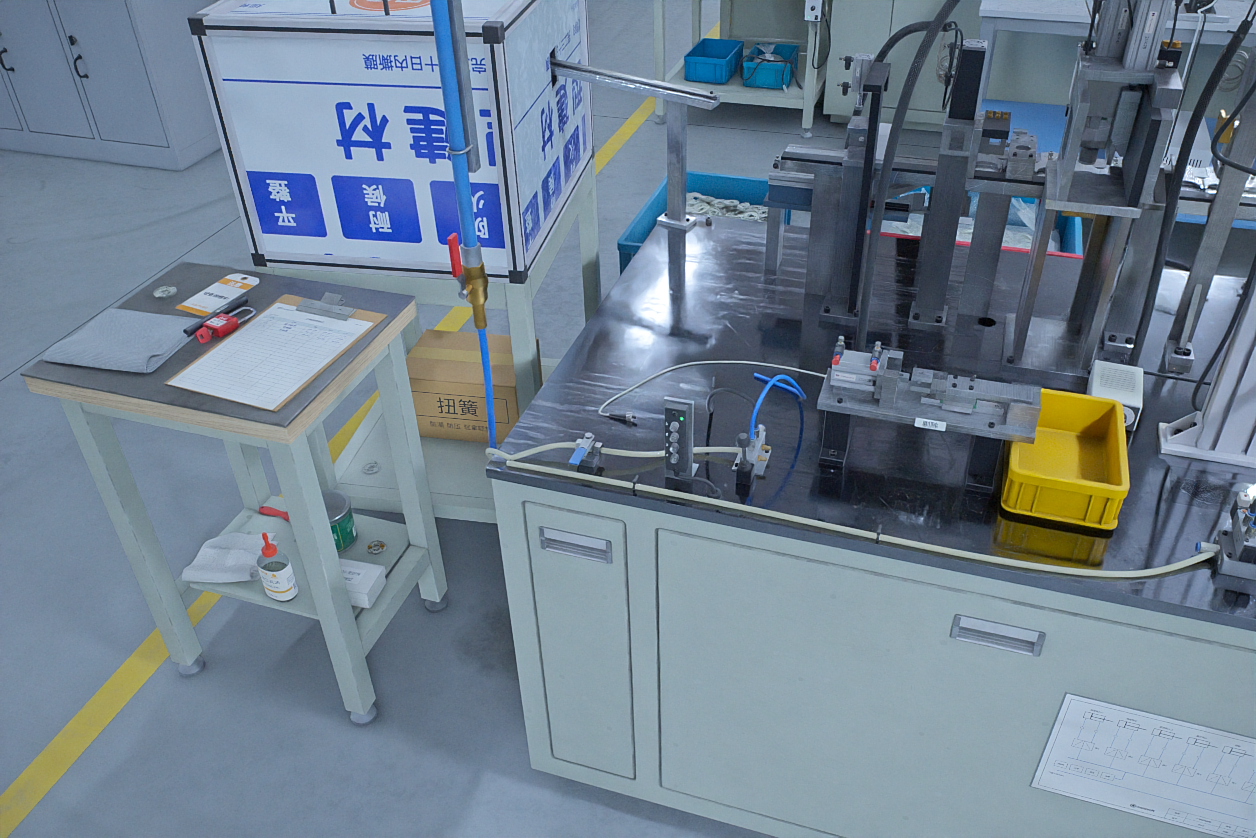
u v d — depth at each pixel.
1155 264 1.523
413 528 2.175
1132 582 1.272
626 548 1.509
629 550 1.497
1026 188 1.639
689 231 2.092
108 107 4.368
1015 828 1.575
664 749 1.747
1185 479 1.428
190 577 2.110
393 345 1.913
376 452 2.523
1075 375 1.617
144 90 4.256
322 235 2.002
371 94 1.812
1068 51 4.182
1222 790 1.394
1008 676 1.401
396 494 2.391
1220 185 1.533
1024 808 1.543
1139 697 1.349
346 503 2.158
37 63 4.355
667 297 1.876
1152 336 1.728
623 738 1.766
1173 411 1.556
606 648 1.642
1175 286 1.861
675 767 1.766
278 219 1.999
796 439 1.523
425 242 1.969
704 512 1.402
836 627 1.452
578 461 1.428
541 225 2.099
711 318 1.812
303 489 1.710
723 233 2.081
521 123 1.901
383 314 1.846
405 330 2.834
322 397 1.672
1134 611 1.273
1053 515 1.357
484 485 2.410
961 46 1.498
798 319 1.801
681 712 1.674
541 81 2.008
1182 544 1.324
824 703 1.551
